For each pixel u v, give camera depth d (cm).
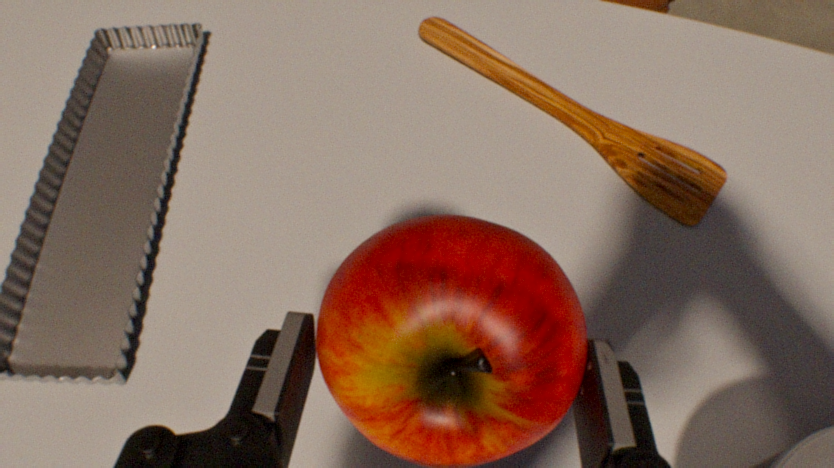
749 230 45.9
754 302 42.9
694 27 57.5
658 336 41.6
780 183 48.2
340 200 47.2
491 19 57.5
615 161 48.2
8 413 38.7
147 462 12.4
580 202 47.1
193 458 13.1
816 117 51.9
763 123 51.4
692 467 37.2
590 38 56.3
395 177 48.3
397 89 52.9
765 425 38.4
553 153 49.5
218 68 54.3
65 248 44.9
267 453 12.8
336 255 44.8
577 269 44.3
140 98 52.5
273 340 16.2
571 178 48.3
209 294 43.2
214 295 43.2
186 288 43.5
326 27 56.9
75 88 50.6
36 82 53.9
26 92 53.3
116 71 54.2
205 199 47.3
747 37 57.0
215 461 13.1
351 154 49.4
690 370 40.4
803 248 45.1
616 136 49.4
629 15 58.1
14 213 46.7
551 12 58.1
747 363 40.6
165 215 46.5
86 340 41.3
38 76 54.3
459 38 54.2
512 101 52.3
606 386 14.9
